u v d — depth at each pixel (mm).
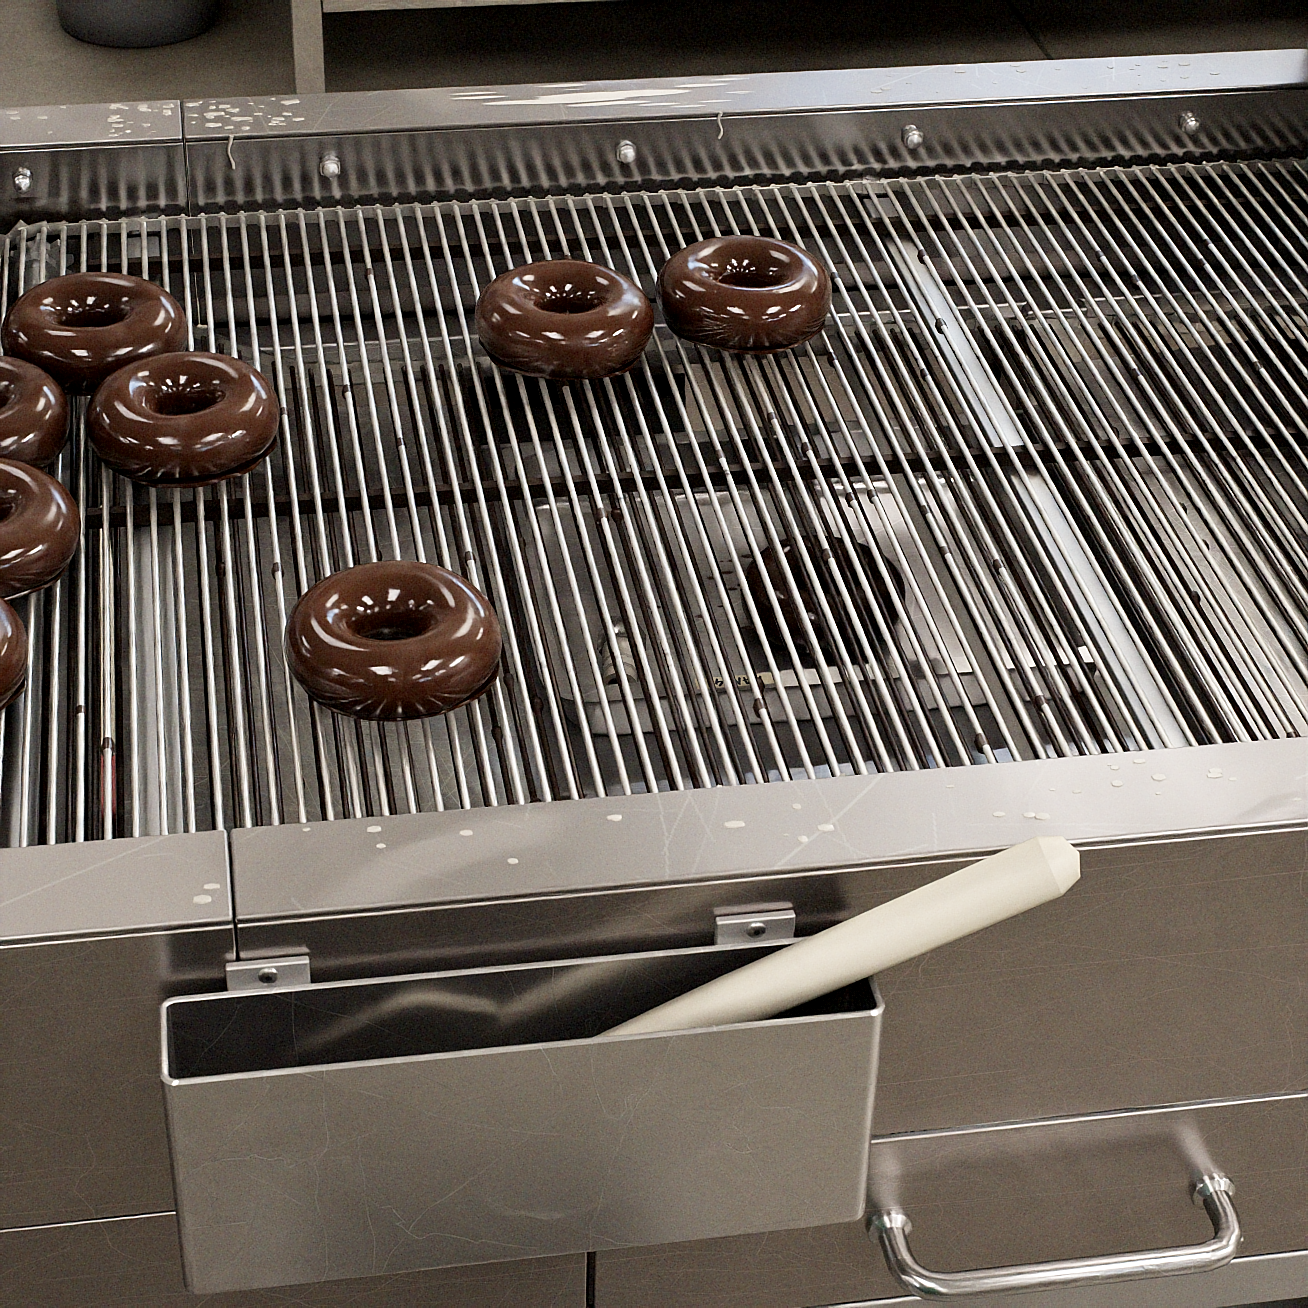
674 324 1413
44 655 1239
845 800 1025
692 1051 968
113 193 1514
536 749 1121
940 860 1004
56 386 1307
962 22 4152
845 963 975
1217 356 1672
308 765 1314
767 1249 1109
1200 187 1591
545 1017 1004
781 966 979
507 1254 1012
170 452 1270
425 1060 948
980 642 1371
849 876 999
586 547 1250
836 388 1734
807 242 1607
